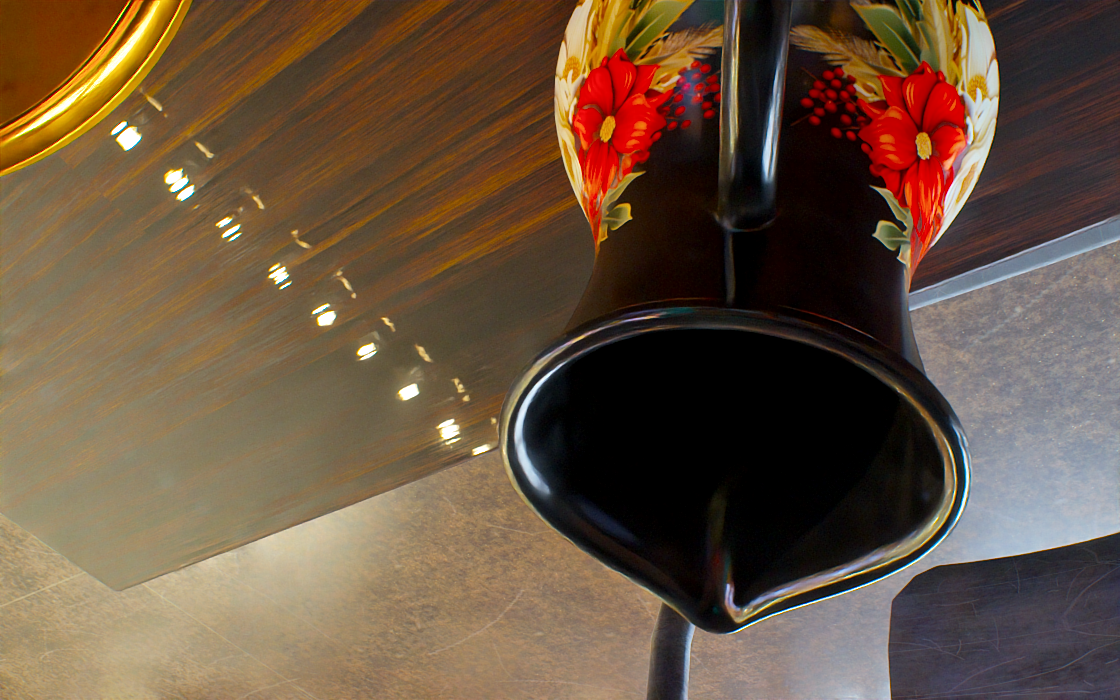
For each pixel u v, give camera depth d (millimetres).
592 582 2164
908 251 186
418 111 306
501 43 285
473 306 359
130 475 481
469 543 2151
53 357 428
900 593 577
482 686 2602
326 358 394
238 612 2575
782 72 137
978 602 551
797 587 182
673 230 164
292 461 448
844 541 178
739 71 136
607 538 184
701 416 207
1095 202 283
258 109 317
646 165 187
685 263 155
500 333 366
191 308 389
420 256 347
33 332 419
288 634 2607
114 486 491
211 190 344
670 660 636
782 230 159
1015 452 1650
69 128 116
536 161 310
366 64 298
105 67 114
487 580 2240
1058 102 265
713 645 2247
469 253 342
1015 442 1634
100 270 384
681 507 196
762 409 207
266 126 321
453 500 2052
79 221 367
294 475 455
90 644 2907
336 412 417
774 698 2358
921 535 163
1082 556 531
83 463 482
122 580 559
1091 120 266
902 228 184
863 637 2110
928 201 196
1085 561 528
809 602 181
